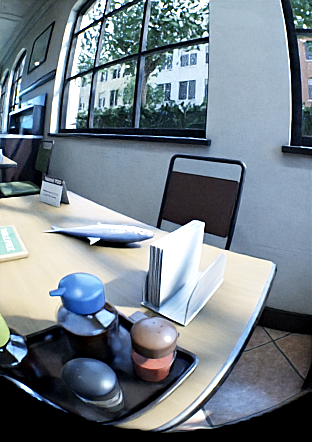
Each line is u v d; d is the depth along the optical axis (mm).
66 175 1836
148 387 97
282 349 583
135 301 234
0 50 3864
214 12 950
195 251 287
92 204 630
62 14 2093
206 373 118
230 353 144
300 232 751
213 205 786
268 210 843
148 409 64
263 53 826
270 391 323
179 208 869
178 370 121
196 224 294
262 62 834
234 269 321
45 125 2150
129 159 1324
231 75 927
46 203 574
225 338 168
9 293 181
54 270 268
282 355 541
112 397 55
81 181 1673
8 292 182
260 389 359
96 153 1532
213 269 239
